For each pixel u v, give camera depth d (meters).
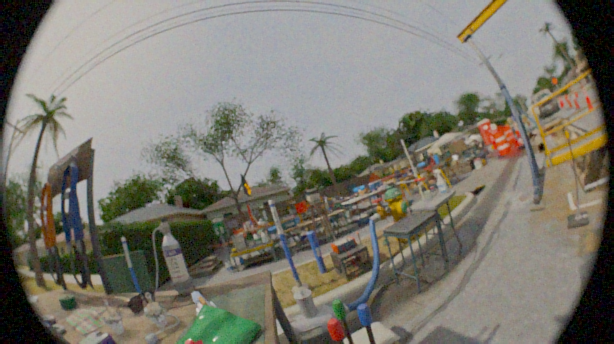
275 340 0.211
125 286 1.106
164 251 0.480
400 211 1.895
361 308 0.309
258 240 3.978
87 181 0.463
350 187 11.197
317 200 2.509
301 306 0.930
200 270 3.436
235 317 0.257
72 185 0.356
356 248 1.707
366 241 2.576
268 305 0.349
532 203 0.830
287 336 0.522
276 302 0.562
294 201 11.703
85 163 0.467
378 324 0.748
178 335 0.209
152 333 0.191
